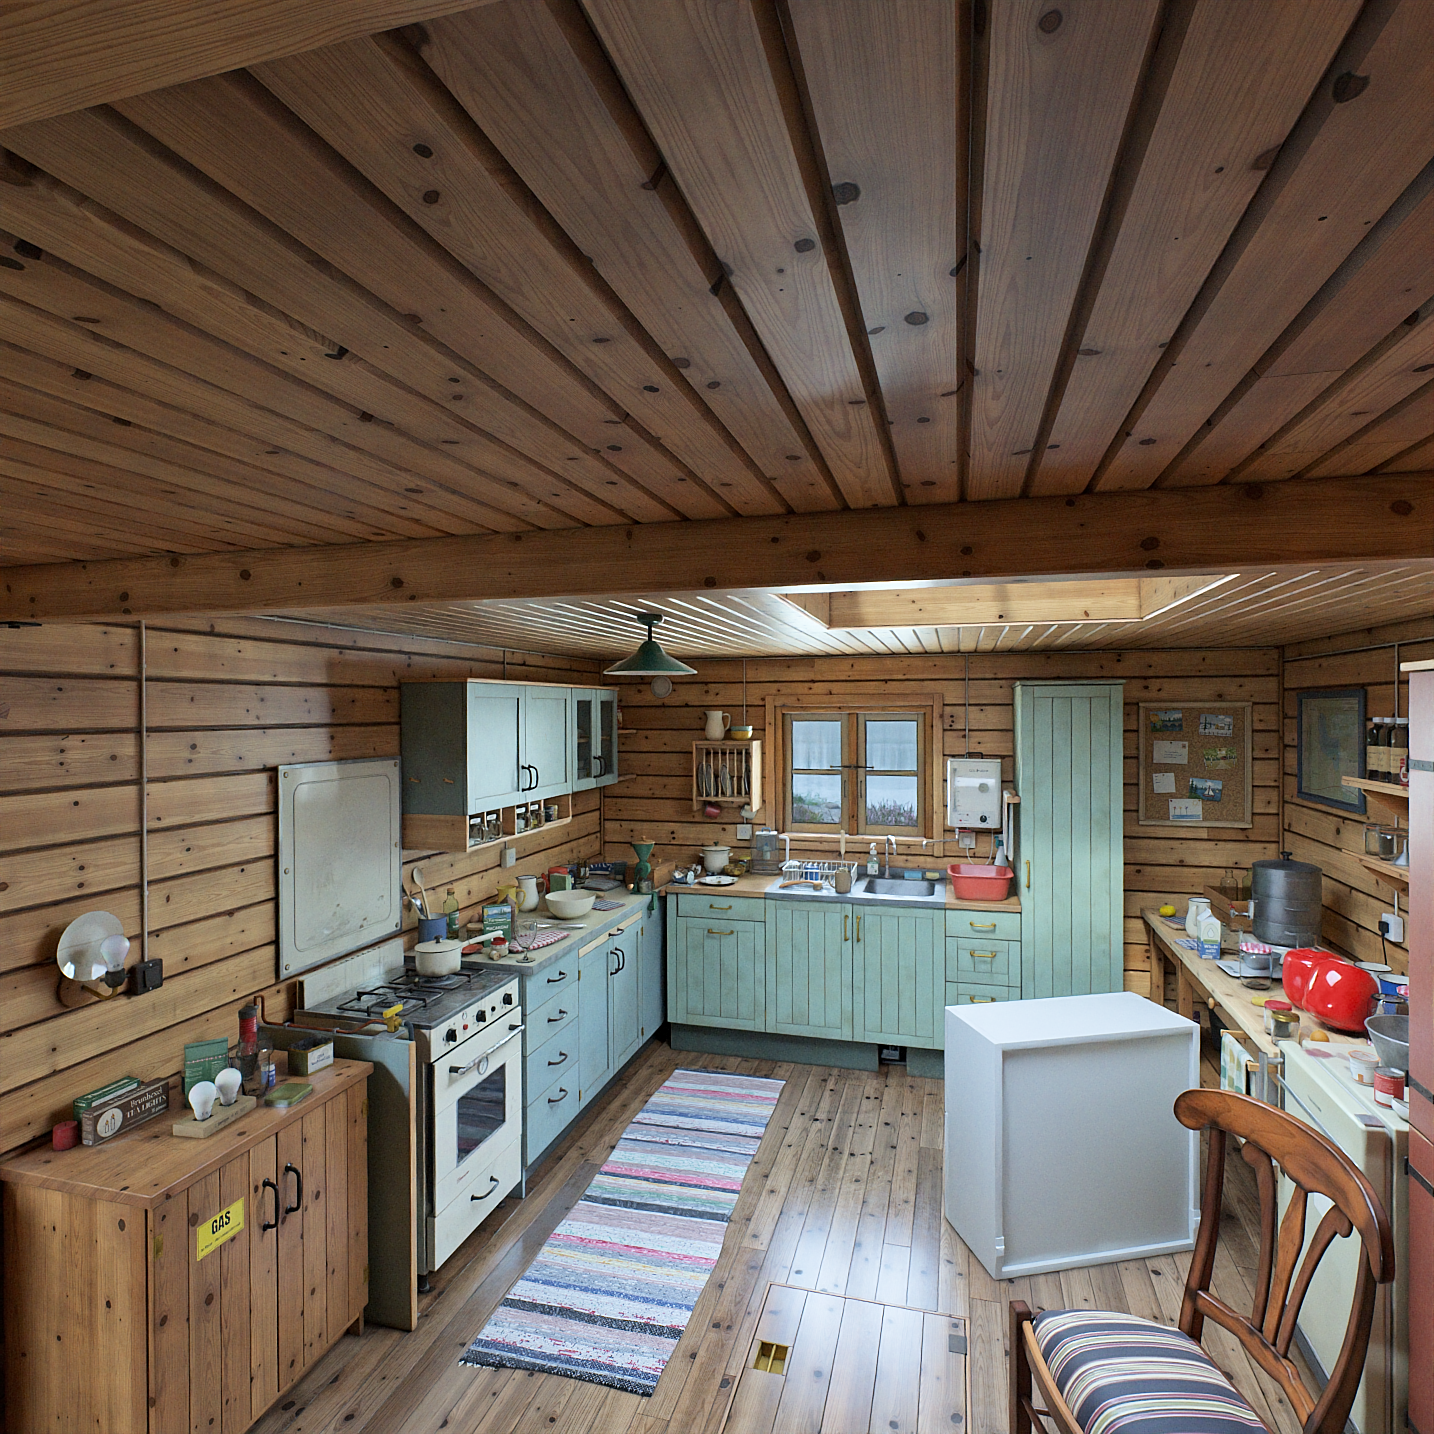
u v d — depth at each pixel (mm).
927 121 450
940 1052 4180
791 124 456
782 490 1205
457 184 503
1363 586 2184
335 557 1582
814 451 1046
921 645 4191
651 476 1131
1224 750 4286
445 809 3291
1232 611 2738
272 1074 2331
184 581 1679
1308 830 3916
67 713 2094
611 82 431
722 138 463
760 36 393
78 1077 2118
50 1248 1896
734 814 4995
